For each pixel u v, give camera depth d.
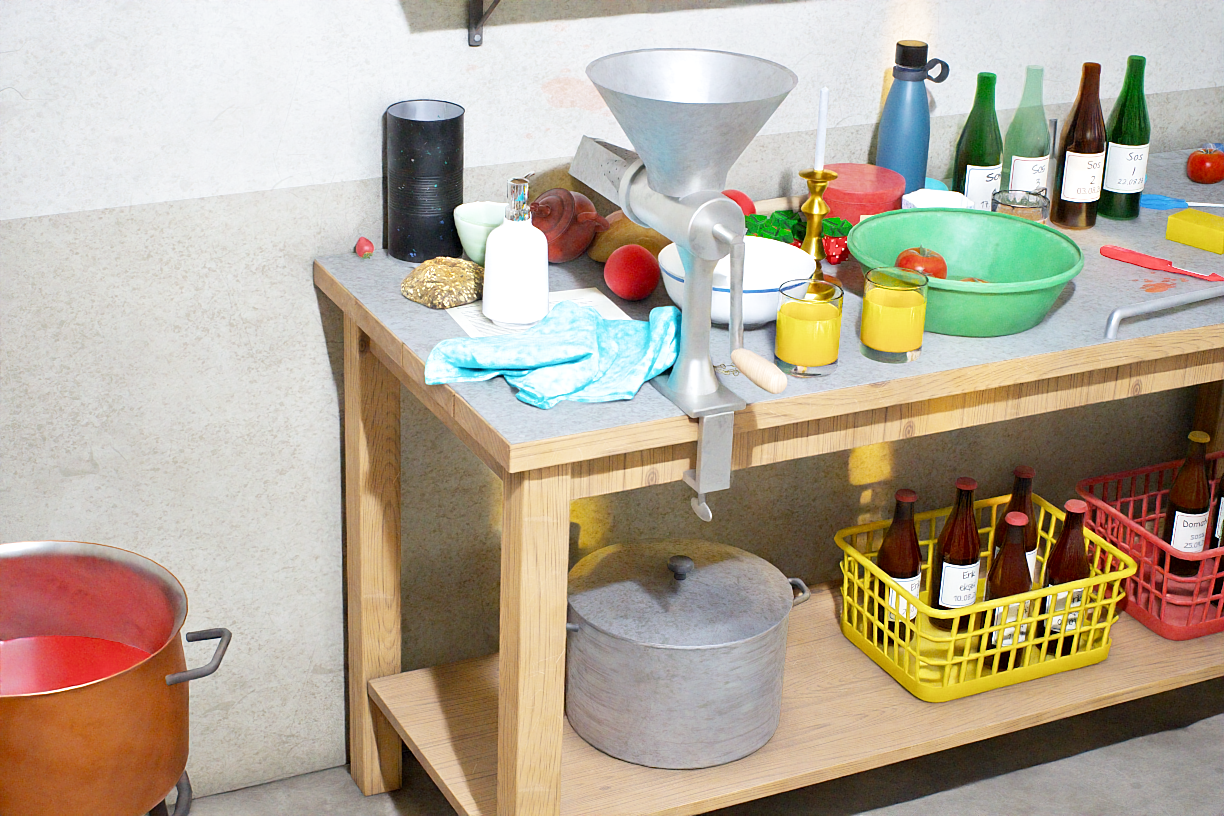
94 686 2.369
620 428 2.385
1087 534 3.179
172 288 2.777
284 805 3.085
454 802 2.775
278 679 3.078
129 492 2.860
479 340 2.498
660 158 2.341
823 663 3.115
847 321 2.703
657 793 2.793
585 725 2.885
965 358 2.604
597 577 2.899
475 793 2.778
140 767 2.452
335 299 2.787
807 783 2.859
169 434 2.854
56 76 2.603
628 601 2.838
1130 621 3.263
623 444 2.395
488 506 3.129
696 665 2.777
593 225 2.809
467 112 2.873
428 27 2.800
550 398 2.416
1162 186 3.281
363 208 2.857
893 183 2.939
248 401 2.888
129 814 2.463
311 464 2.969
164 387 2.825
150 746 2.456
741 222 2.371
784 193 3.155
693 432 2.433
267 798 3.099
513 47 2.867
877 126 3.185
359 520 2.933
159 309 2.780
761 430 2.532
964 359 2.600
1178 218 3.026
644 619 2.799
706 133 2.295
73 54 2.602
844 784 3.189
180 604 2.541
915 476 3.483
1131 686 3.086
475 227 2.757
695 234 2.349
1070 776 3.230
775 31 3.042
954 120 3.245
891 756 2.912
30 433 2.764
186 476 2.889
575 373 2.441
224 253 2.791
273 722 3.102
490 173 2.923
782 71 2.396
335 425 2.963
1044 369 2.640
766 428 2.535
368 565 2.961
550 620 2.479
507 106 2.896
